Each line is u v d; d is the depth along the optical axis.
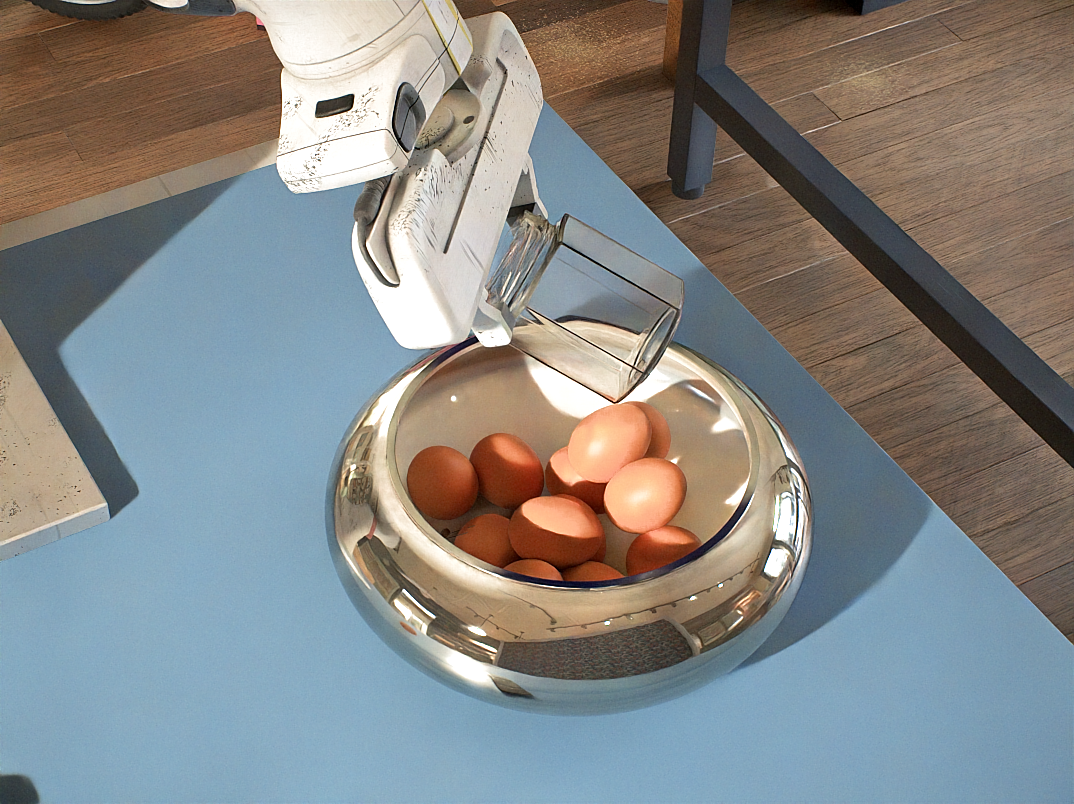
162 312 1.407
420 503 1.212
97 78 2.951
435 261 0.960
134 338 1.387
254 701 1.167
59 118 2.878
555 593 1.087
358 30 0.919
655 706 1.173
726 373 1.235
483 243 1.008
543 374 1.304
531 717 1.164
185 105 2.910
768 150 2.526
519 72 1.073
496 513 1.256
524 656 1.085
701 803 1.125
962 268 2.697
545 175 1.532
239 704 1.165
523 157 1.065
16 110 2.888
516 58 1.068
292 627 1.207
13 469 1.270
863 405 2.501
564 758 1.144
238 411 1.338
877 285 2.667
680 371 1.289
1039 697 1.186
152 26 3.051
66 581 1.228
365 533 1.134
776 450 1.185
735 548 1.121
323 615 1.214
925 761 1.150
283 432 1.325
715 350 1.395
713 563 1.111
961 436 2.466
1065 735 1.167
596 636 1.083
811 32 3.092
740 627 1.112
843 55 3.051
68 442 1.289
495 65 1.055
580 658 1.083
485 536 1.182
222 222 1.480
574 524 1.163
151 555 1.245
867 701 1.180
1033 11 3.151
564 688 1.089
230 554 1.247
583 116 2.919
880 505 1.294
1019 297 2.658
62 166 2.799
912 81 3.006
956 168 2.855
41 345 1.379
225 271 1.440
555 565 1.170
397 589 1.111
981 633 1.220
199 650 1.193
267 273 1.440
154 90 2.934
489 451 1.224
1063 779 1.144
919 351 2.576
